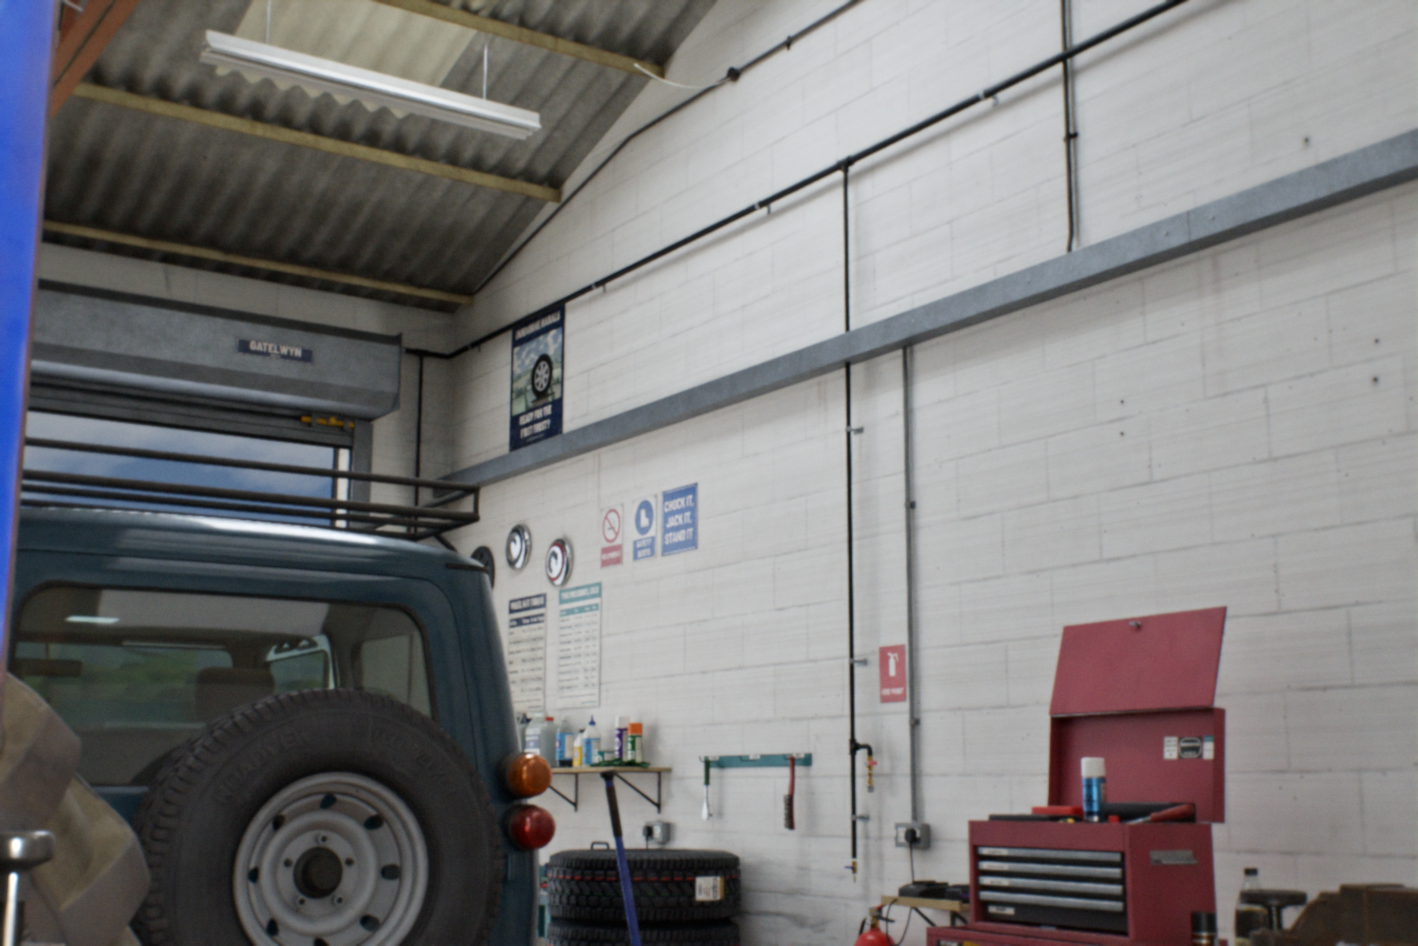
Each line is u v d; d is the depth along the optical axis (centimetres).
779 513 700.5
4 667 78.4
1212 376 519.1
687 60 801.9
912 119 655.0
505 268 943.3
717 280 759.3
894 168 661.1
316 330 897.6
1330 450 481.0
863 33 687.5
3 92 81.2
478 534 935.9
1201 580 514.2
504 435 922.1
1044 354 580.8
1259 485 500.1
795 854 667.0
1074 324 570.4
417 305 988.1
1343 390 479.5
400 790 359.7
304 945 349.6
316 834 359.2
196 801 334.9
